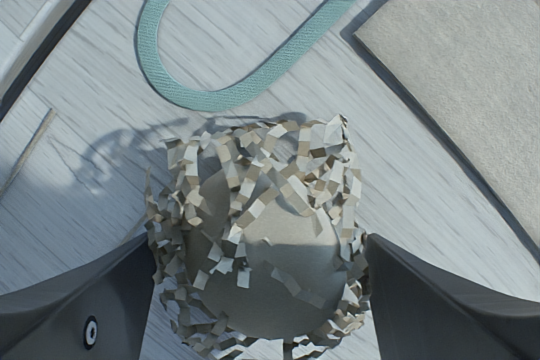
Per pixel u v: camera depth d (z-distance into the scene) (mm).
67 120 156
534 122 150
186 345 169
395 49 147
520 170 153
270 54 152
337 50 151
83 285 90
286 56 150
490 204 159
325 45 151
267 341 168
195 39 151
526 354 57
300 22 150
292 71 153
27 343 65
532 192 154
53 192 160
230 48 152
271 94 154
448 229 161
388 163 157
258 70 151
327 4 147
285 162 157
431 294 91
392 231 161
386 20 145
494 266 163
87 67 153
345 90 153
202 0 149
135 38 151
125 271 114
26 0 149
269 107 155
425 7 144
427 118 154
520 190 154
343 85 153
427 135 155
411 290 103
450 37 146
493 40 145
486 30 145
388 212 160
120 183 159
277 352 169
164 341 169
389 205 159
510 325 62
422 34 146
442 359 84
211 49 152
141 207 161
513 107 149
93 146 157
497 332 65
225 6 149
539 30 144
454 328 79
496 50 146
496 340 64
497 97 149
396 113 154
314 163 157
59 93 154
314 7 149
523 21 144
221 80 153
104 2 149
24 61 162
